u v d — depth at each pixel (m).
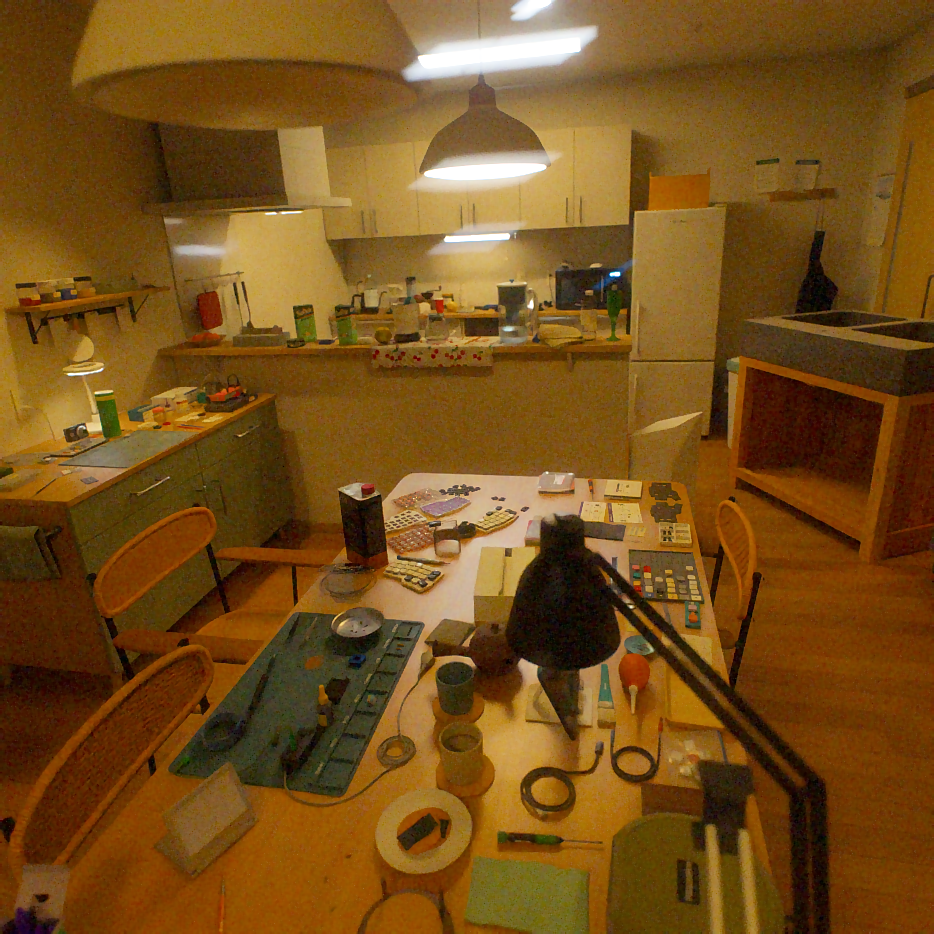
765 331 3.293
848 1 3.094
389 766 1.009
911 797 1.743
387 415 3.147
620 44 3.649
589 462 3.005
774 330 3.231
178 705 1.232
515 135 1.456
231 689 1.196
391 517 1.853
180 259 3.323
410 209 4.730
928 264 3.344
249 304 3.963
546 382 2.918
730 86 4.313
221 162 3.035
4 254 2.387
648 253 4.177
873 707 2.060
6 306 2.401
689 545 1.613
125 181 2.953
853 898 1.498
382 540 1.583
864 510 3.131
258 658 1.279
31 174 2.485
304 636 1.328
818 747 1.920
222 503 2.755
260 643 1.504
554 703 0.992
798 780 1.813
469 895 0.806
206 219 3.519
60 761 0.972
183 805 0.857
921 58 3.603
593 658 0.753
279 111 0.592
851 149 4.287
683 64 4.231
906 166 3.648
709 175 4.088
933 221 3.304
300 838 0.897
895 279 3.745
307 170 3.216
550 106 4.586
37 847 0.915
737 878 0.738
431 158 1.496
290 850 0.881
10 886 1.634
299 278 4.565
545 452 3.035
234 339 3.135
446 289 5.191
